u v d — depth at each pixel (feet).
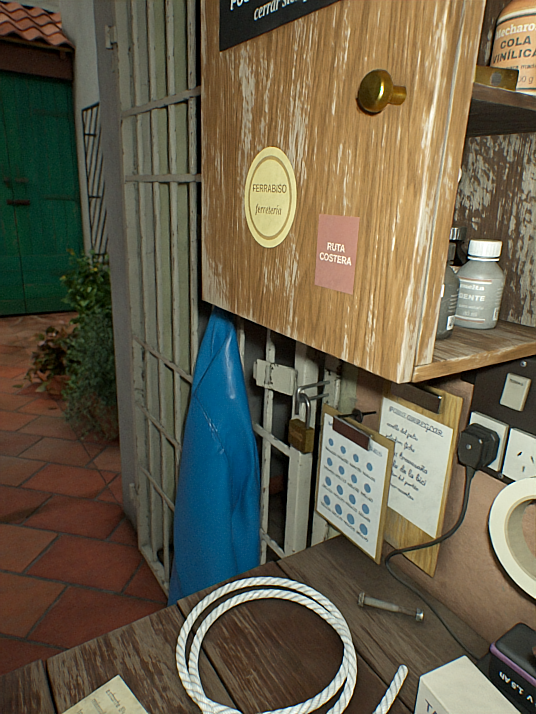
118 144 5.054
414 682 1.873
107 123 5.248
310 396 2.743
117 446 8.629
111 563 5.938
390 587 2.318
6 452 8.287
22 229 16.089
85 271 12.234
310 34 1.341
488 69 1.185
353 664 1.869
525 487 1.544
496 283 1.601
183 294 5.424
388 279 1.223
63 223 16.681
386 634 2.070
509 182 1.714
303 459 2.848
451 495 2.135
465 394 2.007
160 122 4.811
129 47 4.485
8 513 6.766
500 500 1.611
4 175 15.436
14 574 5.738
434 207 1.152
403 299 1.192
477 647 2.031
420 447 2.155
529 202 1.666
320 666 1.918
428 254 1.183
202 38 1.819
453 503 2.132
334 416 2.481
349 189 1.294
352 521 2.511
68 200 16.576
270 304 1.678
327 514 2.681
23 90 15.119
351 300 1.343
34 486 7.388
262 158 1.602
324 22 1.291
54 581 5.656
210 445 3.189
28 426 9.204
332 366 2.643
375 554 2.400
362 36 1.192
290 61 1.424
